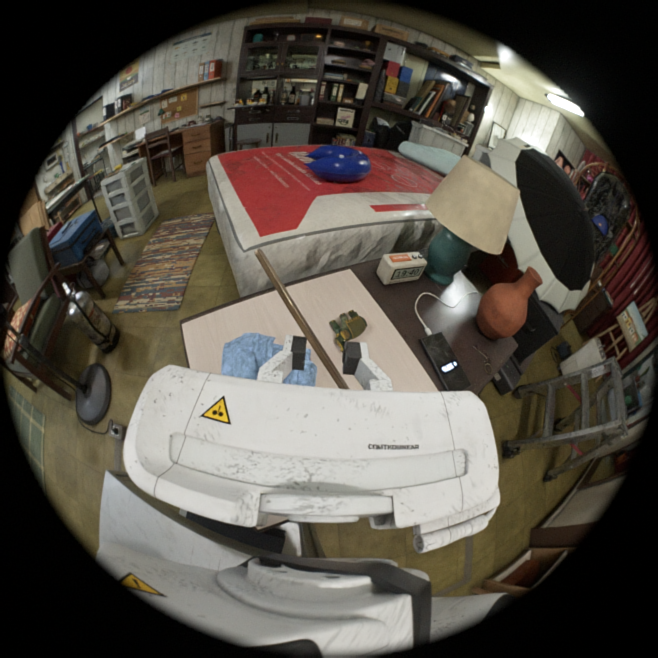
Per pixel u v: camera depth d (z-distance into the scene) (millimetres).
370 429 99
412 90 1680
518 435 980
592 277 1005
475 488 74
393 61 1180
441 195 437
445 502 70
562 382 801
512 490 774
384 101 1710
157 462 63
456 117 1771
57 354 723
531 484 779
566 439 555
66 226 615
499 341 554
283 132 2057
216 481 67
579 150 921
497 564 468
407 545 638
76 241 661
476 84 1249
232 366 384
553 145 1170
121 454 630
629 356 890
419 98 1653
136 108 1115
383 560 62
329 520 66
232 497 60
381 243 635
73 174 1281
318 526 680
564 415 1078
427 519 65
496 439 964
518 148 701
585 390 599
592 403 649
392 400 113
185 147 1765
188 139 1684
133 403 792
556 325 867
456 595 382
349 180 676
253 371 376
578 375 692
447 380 450
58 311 623
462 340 531
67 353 766
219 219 721
